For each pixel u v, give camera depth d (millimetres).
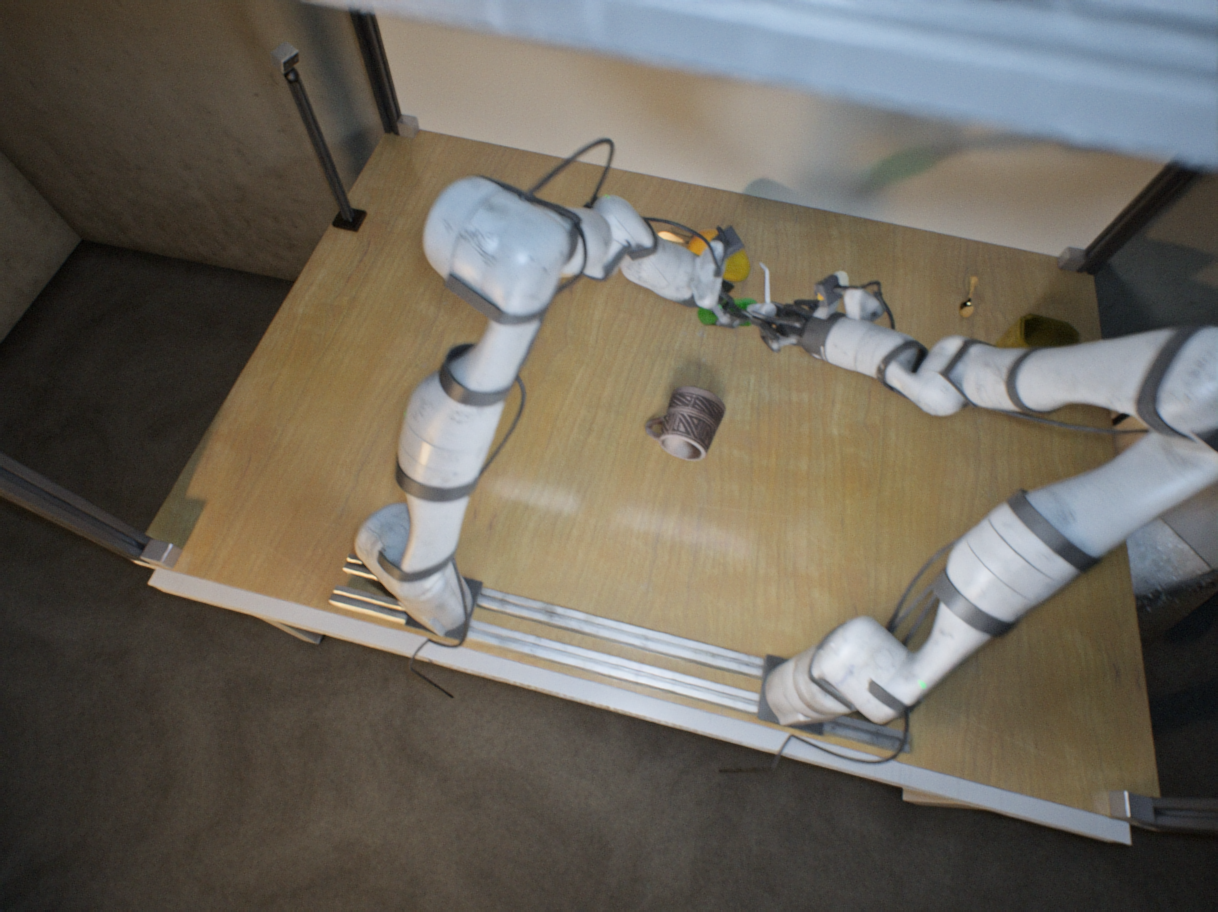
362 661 1804
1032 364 681
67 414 2114
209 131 1835
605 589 1123
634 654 1076
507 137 1587
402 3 149
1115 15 126
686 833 1645
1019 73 131
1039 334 1303
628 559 1148
